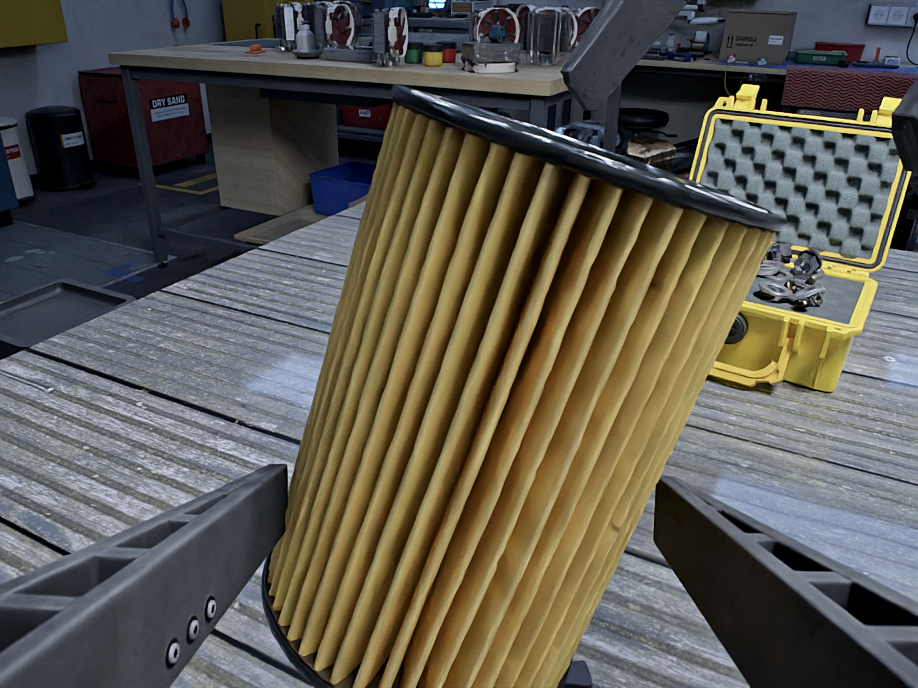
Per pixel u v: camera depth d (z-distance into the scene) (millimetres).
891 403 604
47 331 903
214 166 4675
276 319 742
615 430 113
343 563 128
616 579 422
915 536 455
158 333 709
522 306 116
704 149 768
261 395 605
